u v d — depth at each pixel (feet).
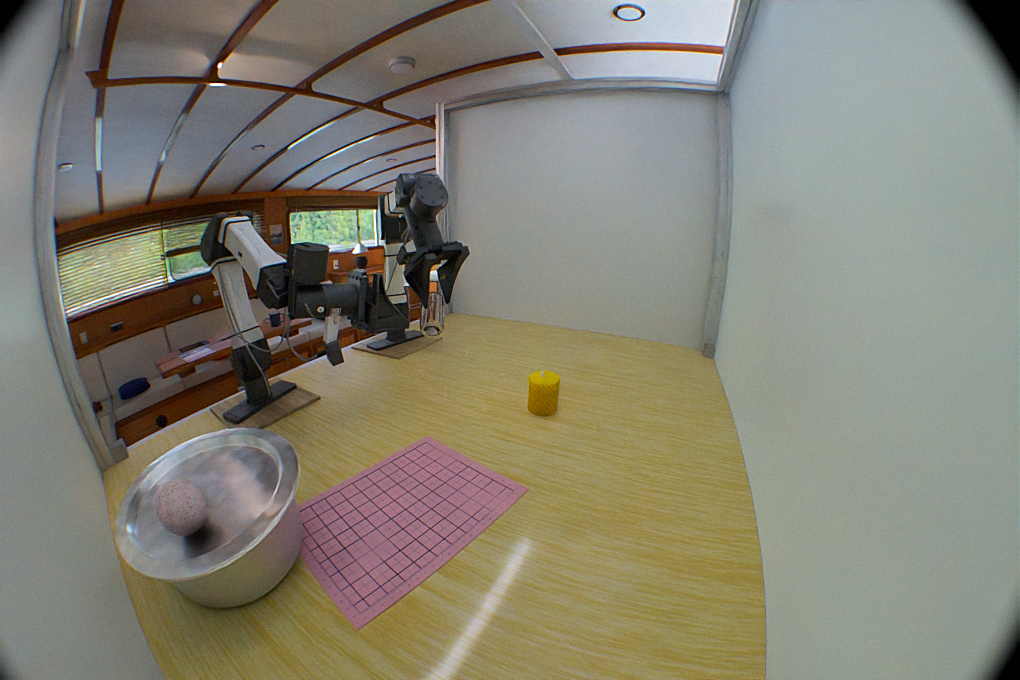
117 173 3.113
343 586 0.978
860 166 0.529
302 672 0.632
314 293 1.573
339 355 1.784
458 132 3.843
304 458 1.683
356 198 12.343
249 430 1.267
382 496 1.456
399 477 1.591
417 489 1.517
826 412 0.806
